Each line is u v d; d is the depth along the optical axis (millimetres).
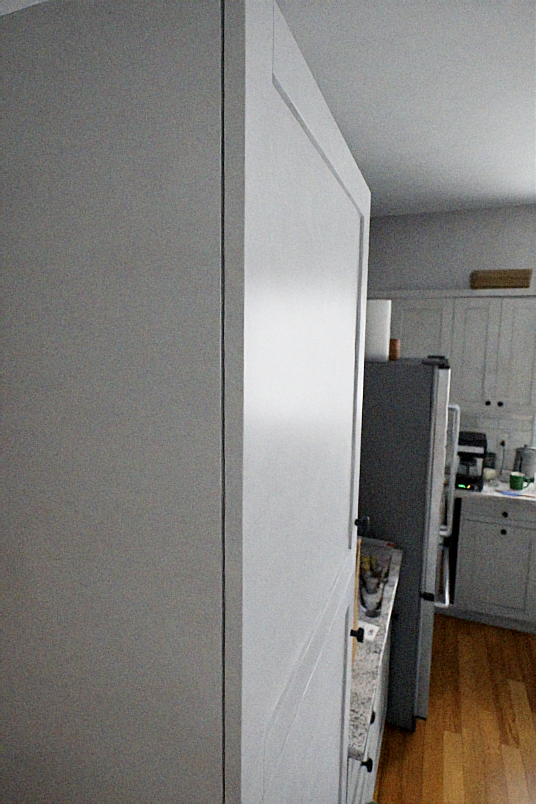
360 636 962
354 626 1297
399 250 3409
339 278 707
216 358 376
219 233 361
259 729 460
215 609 407
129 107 376
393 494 2038
